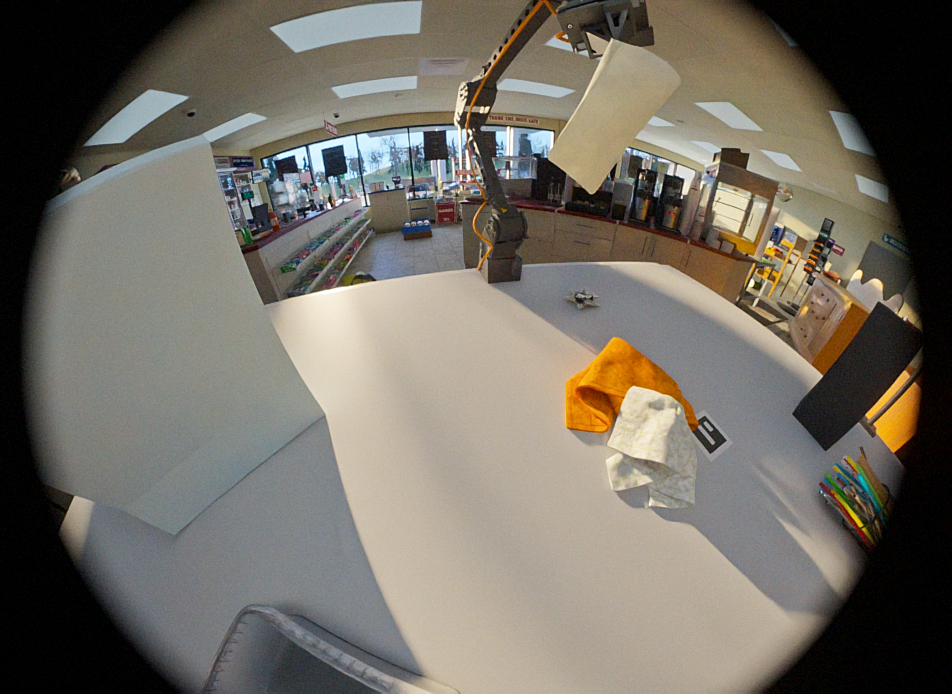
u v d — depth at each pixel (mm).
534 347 441
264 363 221
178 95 739
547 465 270
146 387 112
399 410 339
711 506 195
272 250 1624
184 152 70
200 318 139
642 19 106
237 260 145
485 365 408
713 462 237
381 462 277
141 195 61
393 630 138
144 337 101
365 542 203
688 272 1615
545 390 361
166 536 147
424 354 433
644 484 231
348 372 401
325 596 154
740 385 334
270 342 215
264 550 177
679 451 232
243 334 183
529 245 2354
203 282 129
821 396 204
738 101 1176
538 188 2480
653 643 106
